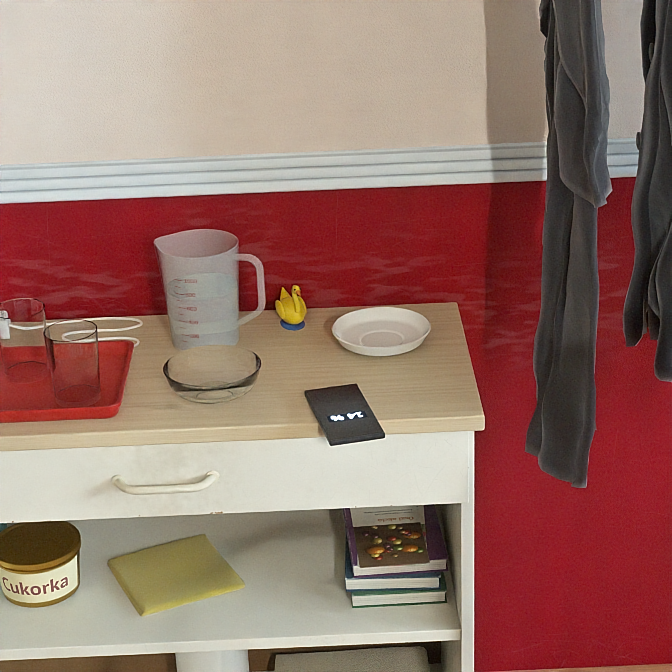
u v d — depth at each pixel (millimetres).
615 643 2610
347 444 2005
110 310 2334
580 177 1832
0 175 2230
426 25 2166
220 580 2253
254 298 2332
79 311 2334
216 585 2242
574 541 2524
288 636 2140
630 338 1993
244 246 2297
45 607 2225
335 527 2394
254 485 2028
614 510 2502
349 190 2264
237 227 2284
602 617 2588
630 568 2549
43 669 2568
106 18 2151
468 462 2021
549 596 2568
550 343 1999
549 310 1982
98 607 2220
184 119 2214
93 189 2245
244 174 2238
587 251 1863
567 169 1845
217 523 2417
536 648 2611
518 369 2392
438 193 2269
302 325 2250
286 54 2178
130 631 2164
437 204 2276
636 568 2549
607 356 2386
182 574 2271
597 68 1750
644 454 2460
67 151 2229
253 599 2224
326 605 2204
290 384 2085
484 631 2594
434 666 2573
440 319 2261
